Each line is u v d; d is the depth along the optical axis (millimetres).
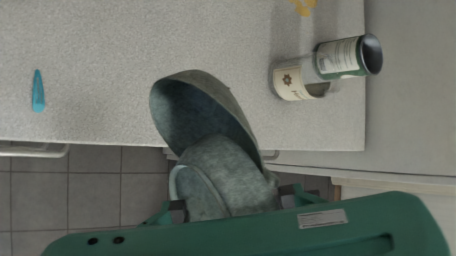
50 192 1260
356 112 804
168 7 536
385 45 815
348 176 873
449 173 686
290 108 680
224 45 595
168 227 203
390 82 802
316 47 720
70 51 451
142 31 511
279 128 662
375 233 169
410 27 768
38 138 426
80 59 459
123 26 494
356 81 807
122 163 1431
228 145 258
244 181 243
